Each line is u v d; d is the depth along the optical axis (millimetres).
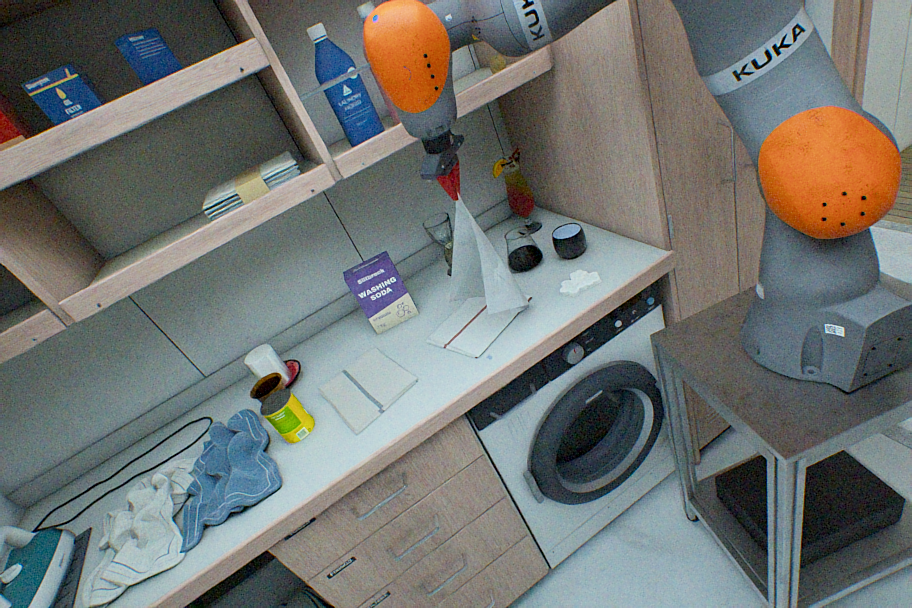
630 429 1408
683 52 923
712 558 1360
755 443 824
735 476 1274
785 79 610
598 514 1479
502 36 659
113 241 1124
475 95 1020
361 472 923
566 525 1418
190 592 853
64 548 1004
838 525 1101
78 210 1073
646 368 1301
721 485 1273
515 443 1177
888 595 1160
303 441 1046
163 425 1325
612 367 1207
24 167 744
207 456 1039
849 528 1099
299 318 1398
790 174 644
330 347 1327
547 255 1286
